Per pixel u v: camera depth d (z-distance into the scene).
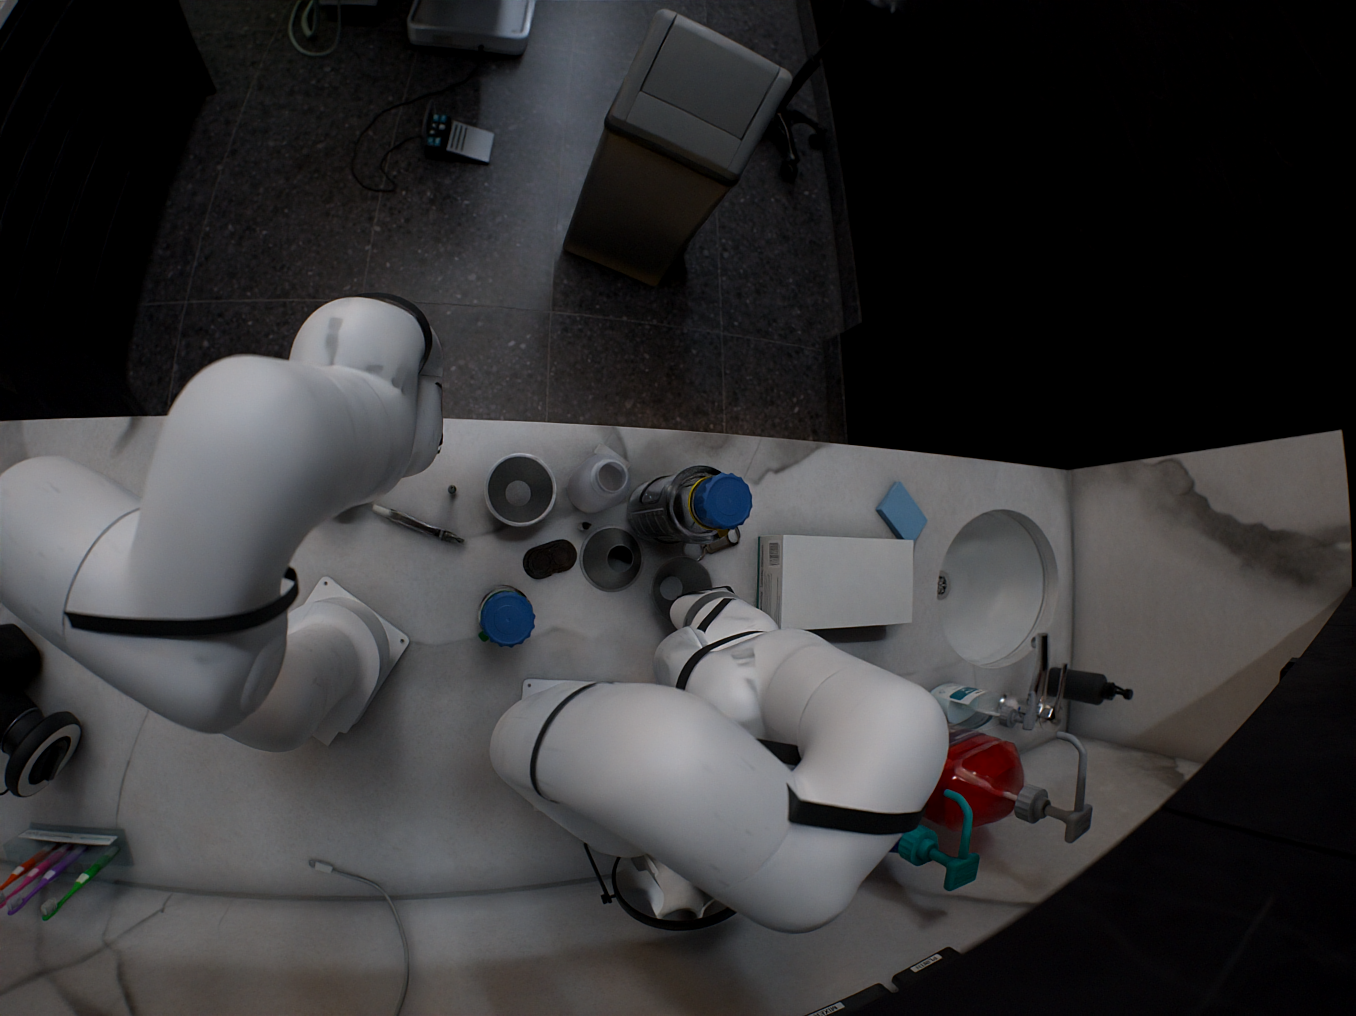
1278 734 0.159
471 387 1.545
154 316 1.181
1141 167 0.890
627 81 1.010
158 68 0.880
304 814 0.529
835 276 2.064
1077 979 0.078
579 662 0.670
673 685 0.417
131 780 0.445
